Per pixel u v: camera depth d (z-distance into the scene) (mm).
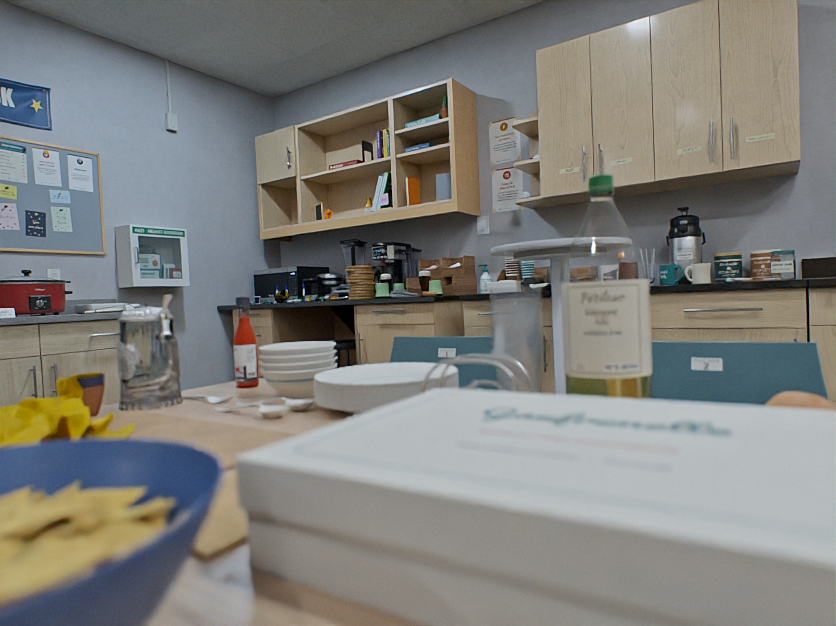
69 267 3302
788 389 910
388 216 3652
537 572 239
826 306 2127
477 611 259
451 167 3367
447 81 3351
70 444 355
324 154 4336
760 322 2263
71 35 3339
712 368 982
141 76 3705
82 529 278
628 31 2736
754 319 2275
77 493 326
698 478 268
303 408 828
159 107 3810
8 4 3065
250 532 343
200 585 328
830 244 2593
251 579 332
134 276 3451
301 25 3474
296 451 350
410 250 3706
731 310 2286
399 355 1459
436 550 266
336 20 3433
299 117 4506
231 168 4307
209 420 800
